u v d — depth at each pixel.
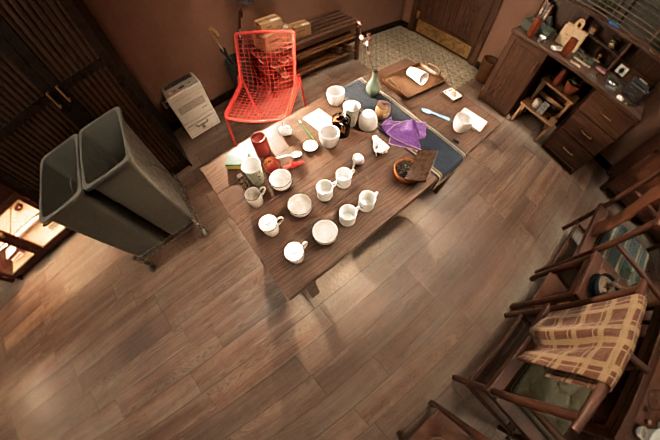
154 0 1.279
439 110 1.196
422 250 1.648
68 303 1.477
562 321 0.850
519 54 1.687
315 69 2.506
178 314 1.479
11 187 1.117
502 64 1.866
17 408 1.097
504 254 1.618
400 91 1.215
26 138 0.926
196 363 1.354
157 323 1.450
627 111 1.227
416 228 1.716
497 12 1.954
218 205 1.816
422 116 1.174
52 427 1.084
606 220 1.177
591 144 1.595
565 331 0.769
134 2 1.205
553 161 1.980
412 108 1.198
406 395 1.275
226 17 1.705
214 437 1.171
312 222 0.939
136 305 1.495
